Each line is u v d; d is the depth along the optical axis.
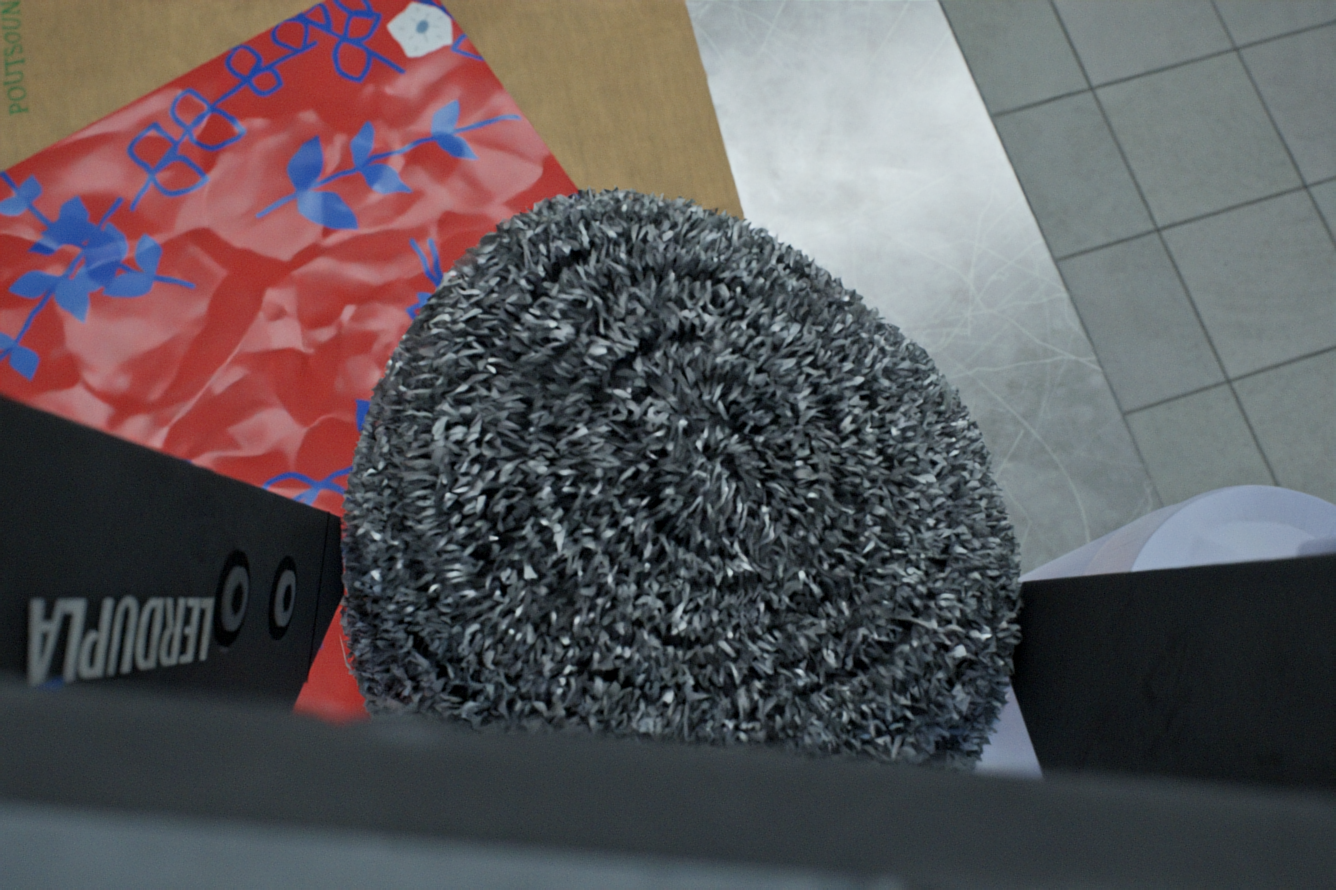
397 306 0.377
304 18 0.403
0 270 0.374
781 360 0.119
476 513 0.117
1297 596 0.081
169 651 0.087
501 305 0.119
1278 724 0.082
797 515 0.119
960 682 0.122
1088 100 1.451
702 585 0.117
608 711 0.112
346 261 0.380
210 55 0.399
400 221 0.385
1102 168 1.428
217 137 0.389
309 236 0.382
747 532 0.118
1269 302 1.391
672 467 0.114
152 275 0.376
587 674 0.114
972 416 0.383
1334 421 1.356
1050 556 0.372
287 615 0.115
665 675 0.113
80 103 0.391
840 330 0.126
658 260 0.117
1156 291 1.388
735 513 0.120
